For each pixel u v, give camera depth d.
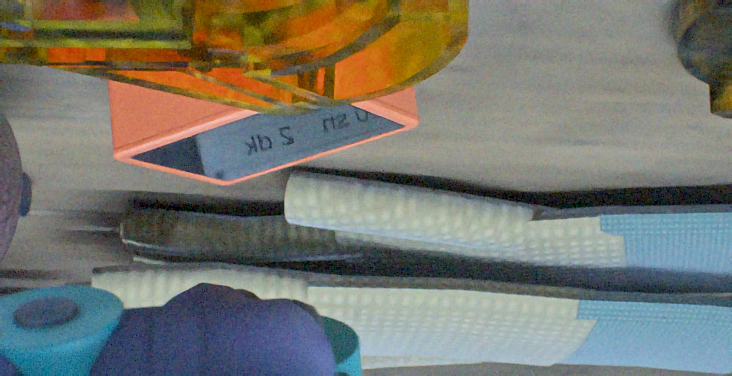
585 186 0.368
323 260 0.407
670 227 0.358
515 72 0.283
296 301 0.107
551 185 0.368
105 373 0.095
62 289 0.105
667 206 0.362
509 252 0.376
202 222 0.392
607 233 0.363
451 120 0.316
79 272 0.511
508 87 0.292
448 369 0.582
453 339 0.391
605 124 0.315
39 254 0.481
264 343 0.097
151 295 0.354
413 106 0.258
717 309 0.369
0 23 0.161
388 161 0.351
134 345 0.096
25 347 0.093
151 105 0.249
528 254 0.376
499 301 0.366
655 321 0.372
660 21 0.254
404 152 0.342
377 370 0.582
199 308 0.101
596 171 0.354
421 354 0.422
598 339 0.386
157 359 0.096
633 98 0.296
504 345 0.395
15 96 0.309
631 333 0.381
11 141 0.273
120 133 0.253
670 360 0.413
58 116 0.323
